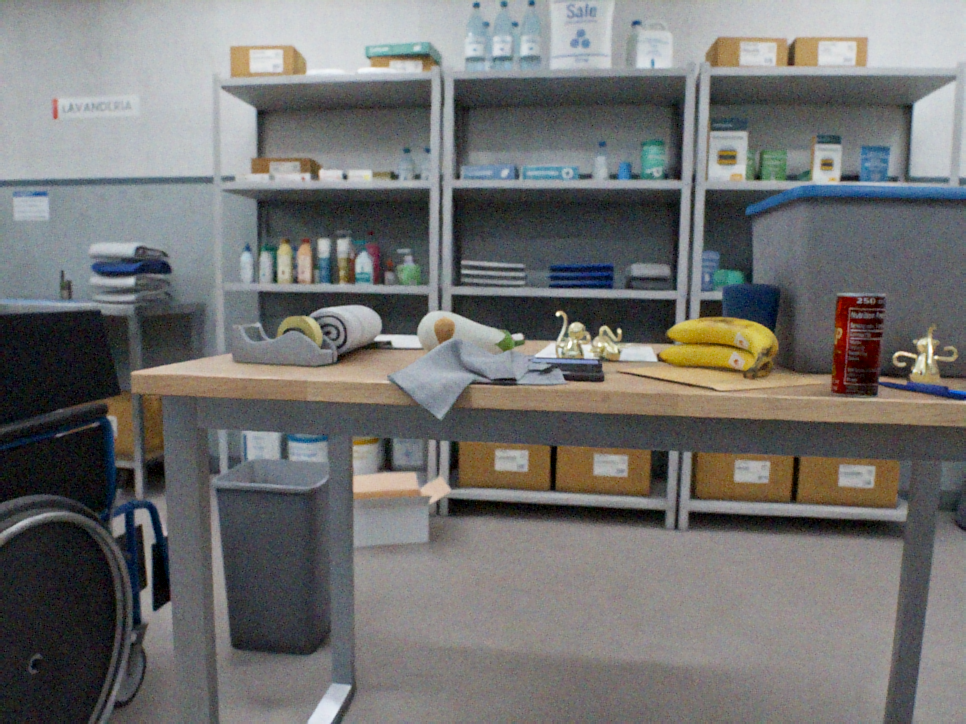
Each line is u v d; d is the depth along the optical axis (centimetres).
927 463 143.9
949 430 81.4
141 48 342.5
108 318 360.9
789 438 84.0
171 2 338.0
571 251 326.5
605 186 277.1
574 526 292.2
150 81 343.8
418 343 139.2
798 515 281.6
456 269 334.5
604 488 298.0
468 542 271.6
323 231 340.8
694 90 268.5
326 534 189.5
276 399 88.3
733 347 96.3
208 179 345.5
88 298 361.2
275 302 348.0
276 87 295.3
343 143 334.8
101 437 151.2
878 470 282.1
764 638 198.4
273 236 344.4
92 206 355.2
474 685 173.0
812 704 165.7
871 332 78.6
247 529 181.1
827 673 179.6
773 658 187.3
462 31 321.7
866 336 78.7
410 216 334.5
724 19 306.5
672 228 318.4
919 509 145.2
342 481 161.1
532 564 250.9
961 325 99.7
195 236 349.7
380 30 326.5
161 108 344.6
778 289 105.9
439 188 287.1
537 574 242.1
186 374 89.6
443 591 227.1
